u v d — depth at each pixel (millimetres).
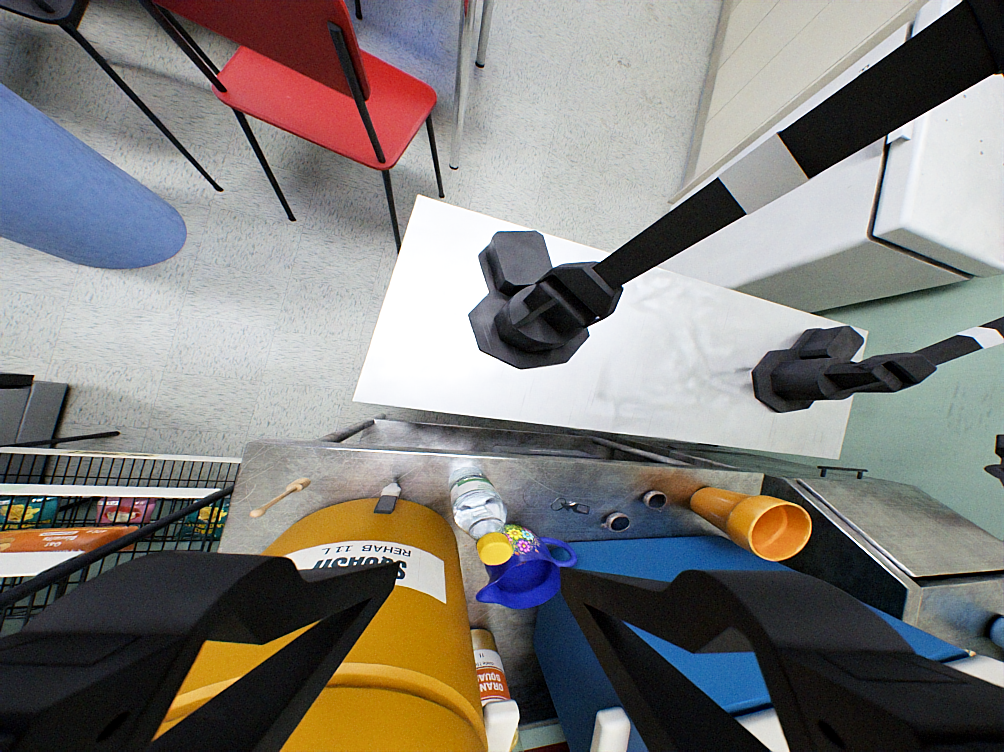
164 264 977
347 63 483
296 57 508
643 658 60
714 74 1463
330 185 1097
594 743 265
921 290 953
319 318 1099
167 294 981
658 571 426
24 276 892
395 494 368
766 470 787
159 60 961
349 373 1130
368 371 404
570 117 1338
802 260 824
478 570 460
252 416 1052
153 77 958
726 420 572
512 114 1268
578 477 501
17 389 795
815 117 143
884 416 964
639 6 1415
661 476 545
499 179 1261
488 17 1062
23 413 820
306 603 51
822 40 919
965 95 677
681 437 545
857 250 743
